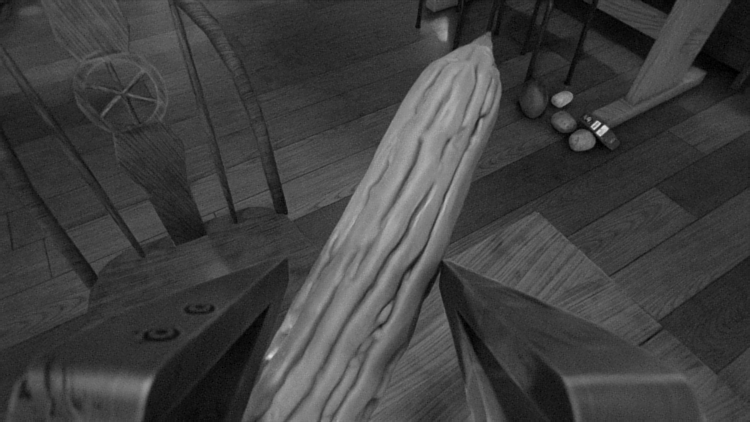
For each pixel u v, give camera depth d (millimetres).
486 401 108
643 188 1583
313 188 1574
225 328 96
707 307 1302
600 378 72
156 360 73
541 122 1798
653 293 1328
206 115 740
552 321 94
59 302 1298
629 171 1634
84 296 1310
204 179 1597
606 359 78
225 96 1888
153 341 79
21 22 2221
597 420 68
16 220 1479
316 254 856
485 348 119
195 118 1800
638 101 1775
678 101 1884
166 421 103
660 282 1351
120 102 1858
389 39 2168
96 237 1439
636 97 1745
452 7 2360
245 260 847
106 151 1680
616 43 2154
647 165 1653
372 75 1987
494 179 1606
